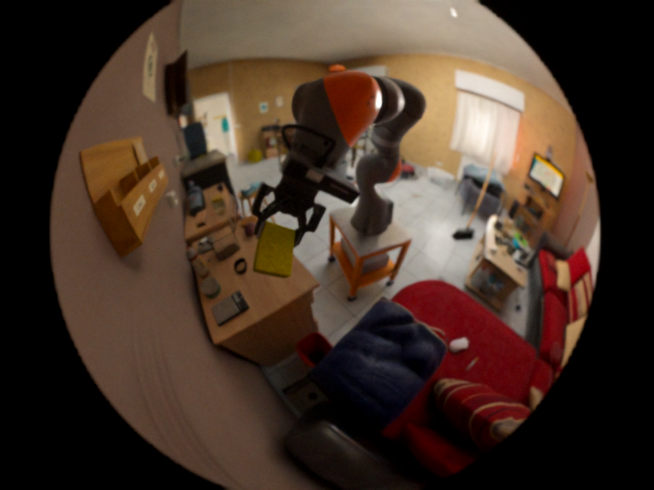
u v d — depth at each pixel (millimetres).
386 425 263
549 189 890
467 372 362
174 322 278
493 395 110
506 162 1789
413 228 1848
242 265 631
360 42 2132
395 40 1723
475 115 1873
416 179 3089
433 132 2974
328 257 1469
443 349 376
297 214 323
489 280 937
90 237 73
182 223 778
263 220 298
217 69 2271
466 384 234
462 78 1595
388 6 645
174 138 1020
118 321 89
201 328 418
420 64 2163
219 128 4680
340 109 219
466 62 1321
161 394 78
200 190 1017
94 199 86
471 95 1669
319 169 223
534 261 941
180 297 392
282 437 245
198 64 1809
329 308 1154
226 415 177
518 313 760
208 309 465
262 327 524
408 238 945
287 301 516
